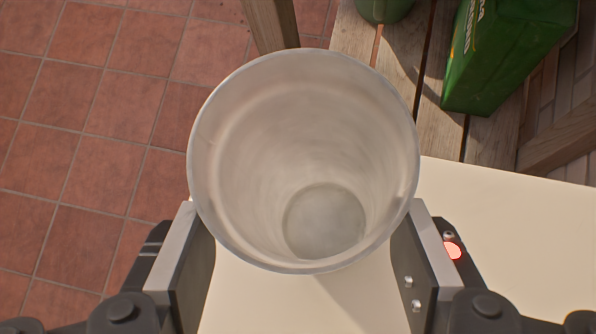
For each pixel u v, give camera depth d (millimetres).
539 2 595
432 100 947
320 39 1229
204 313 249
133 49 1276
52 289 1128
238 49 1244
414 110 1154
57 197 1188
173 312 89
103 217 1161
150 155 1192
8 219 1185
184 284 93
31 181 1206
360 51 990
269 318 245
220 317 248
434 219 114
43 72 1287
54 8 1336
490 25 632
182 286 91
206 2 1293
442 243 98
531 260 240
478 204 250
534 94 1011
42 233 1166
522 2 598
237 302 249
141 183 1176
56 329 82
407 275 106
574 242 240
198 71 1239
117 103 1238
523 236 243
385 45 988
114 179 1184
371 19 987
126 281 94
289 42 607
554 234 242
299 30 1242
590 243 239
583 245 239
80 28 1310
